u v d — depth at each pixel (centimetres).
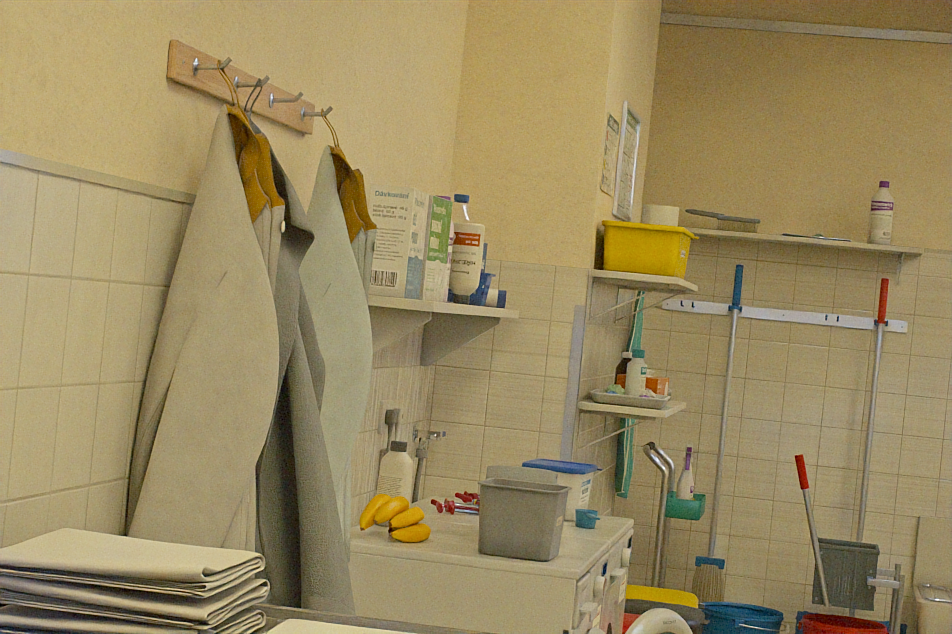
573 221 534.3
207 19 323.4
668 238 535.9
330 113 406.7
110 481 299.9
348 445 371.8
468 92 539.6
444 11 509.8
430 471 540.0
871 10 749.5
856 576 691.3
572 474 503.1
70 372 279.5
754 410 755.3
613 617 508.1
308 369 332.5
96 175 280.7
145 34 295.8
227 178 308.6
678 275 549.6
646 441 762.2
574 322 533.6
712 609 699.8
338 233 373.3
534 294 535.7
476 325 520.9
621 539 497.4
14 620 237.2
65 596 236.2
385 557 415.6
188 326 305.4
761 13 756.5
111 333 294.0
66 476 281.9
